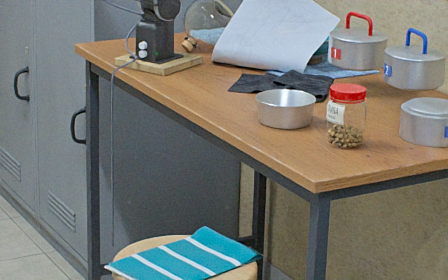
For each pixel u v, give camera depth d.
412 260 2.688
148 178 3.204
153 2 2.581
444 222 2.566
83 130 3.144
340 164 2.050
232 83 2.525
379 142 2.171
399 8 2.605
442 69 2.310
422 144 2.160
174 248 2.404
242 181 3.350
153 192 3.225
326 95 2.458
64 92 3.232
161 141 3.190
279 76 2.516
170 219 3.279
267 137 2.181
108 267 2.315
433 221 2.600
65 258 3.437
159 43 2.597
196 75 2.579
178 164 3.239
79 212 3.254
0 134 3.797
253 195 3.202
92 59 2.737
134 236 3.237
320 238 2.028
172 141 3.207
